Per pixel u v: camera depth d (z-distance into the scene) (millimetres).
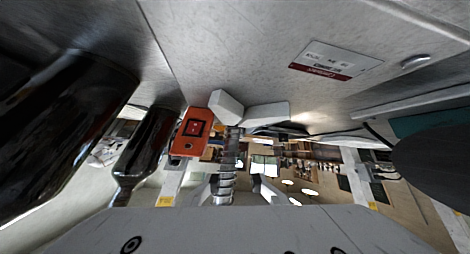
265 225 65
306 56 88
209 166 5154
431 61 83
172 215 71
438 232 2223
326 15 62
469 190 103
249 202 3963
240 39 80
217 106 140
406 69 91
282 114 156
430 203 2369
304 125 323
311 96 145
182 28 76
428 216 2356
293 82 121
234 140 236
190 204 85
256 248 55
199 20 70
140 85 184
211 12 66
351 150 680
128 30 94
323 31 70
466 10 64
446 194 112
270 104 174
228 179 198
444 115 141
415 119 160
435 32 65
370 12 59
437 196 116
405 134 166
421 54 78
